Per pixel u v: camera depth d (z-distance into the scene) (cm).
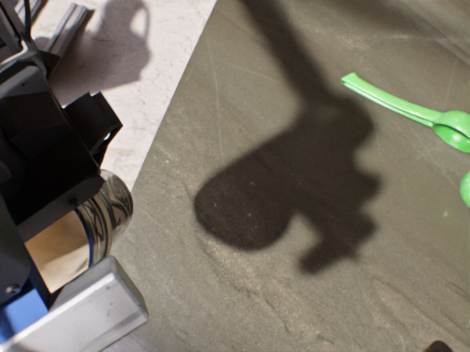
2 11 50.9
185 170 60.0
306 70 64.7
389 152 61.2
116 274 19.2
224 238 57.4
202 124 61.9
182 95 63.2
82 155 25.8
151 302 55.0
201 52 65.3
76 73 64.2
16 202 25.2
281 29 66.7
